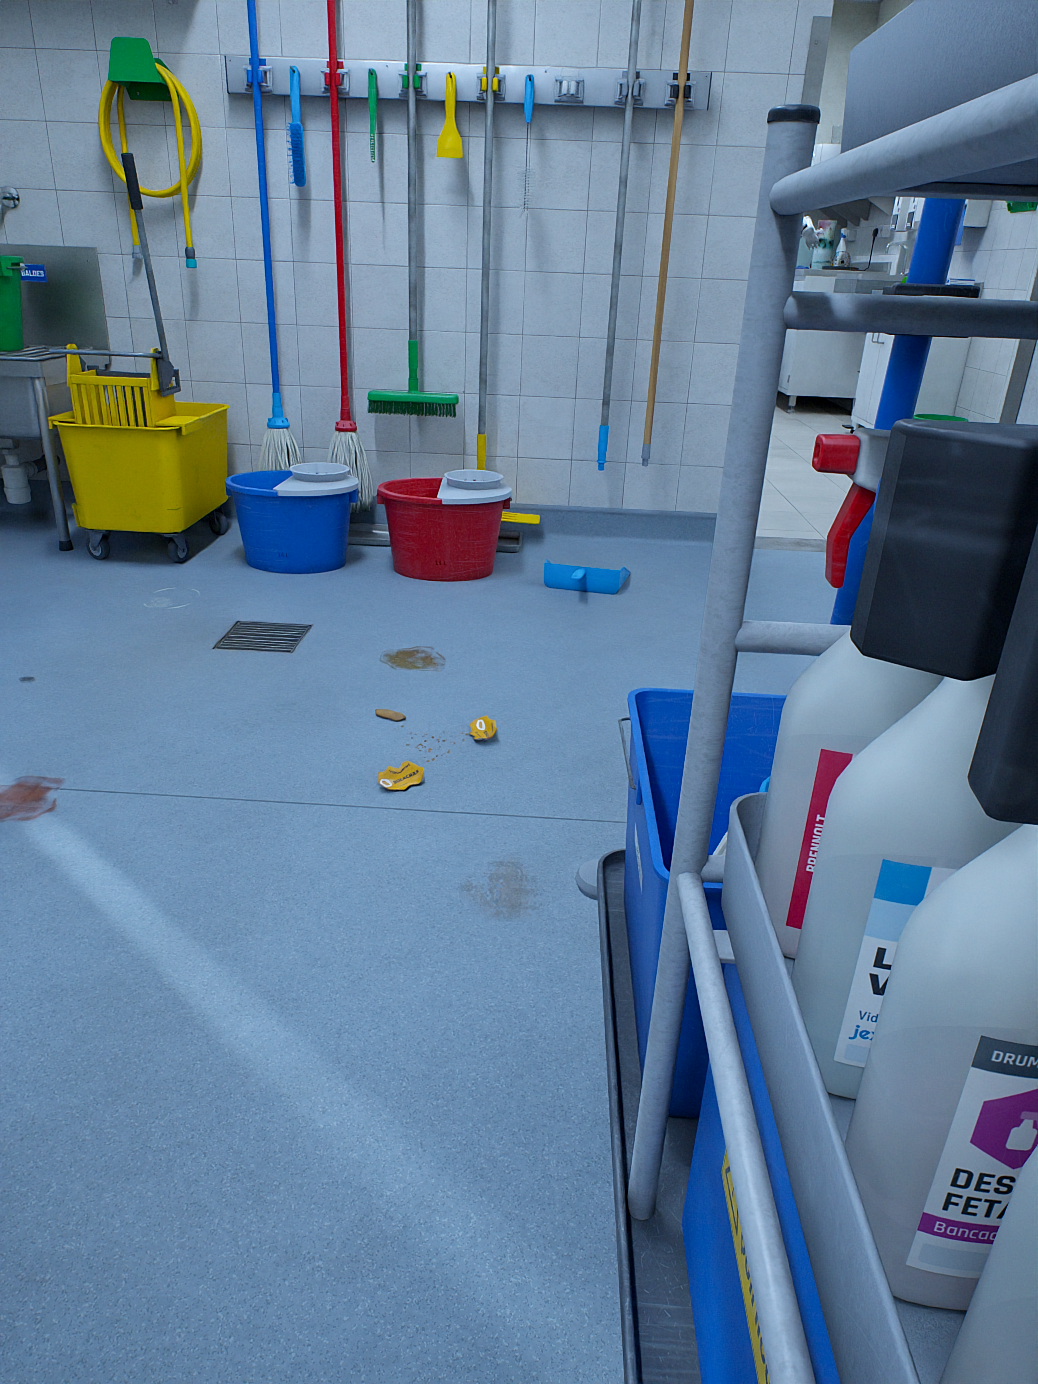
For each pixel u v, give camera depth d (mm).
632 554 3060
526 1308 832
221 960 1227
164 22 2647
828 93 6698
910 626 94
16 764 1672
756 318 449
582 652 2261
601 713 1954
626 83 2564
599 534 3194
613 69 2592
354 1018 1142
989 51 255
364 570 2794
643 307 2893
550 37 2615
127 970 1204
